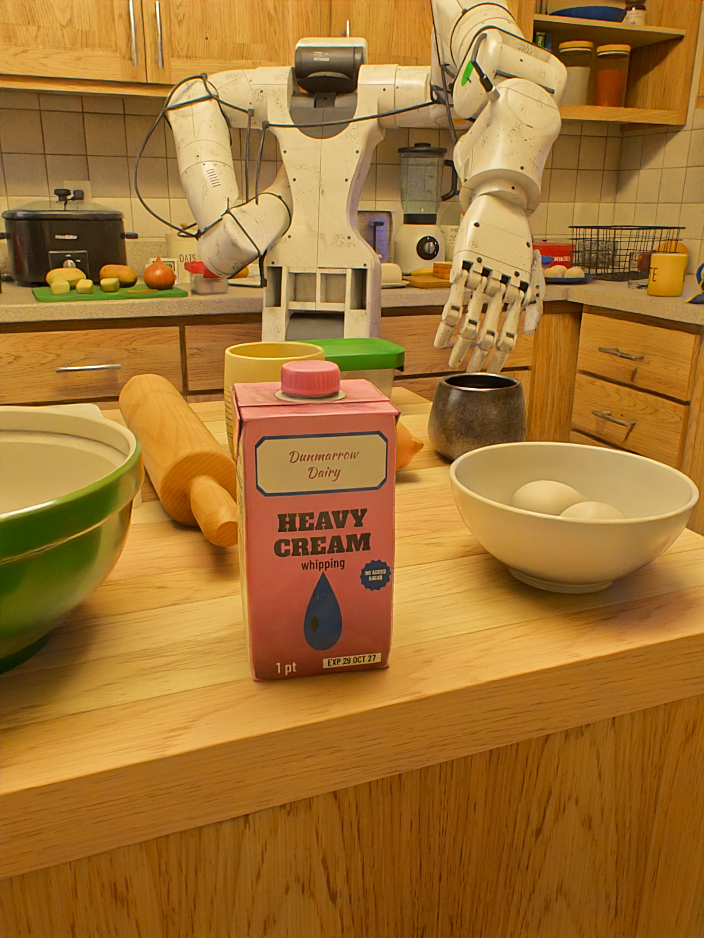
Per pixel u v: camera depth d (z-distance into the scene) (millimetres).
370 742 355
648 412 1947
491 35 799
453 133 1085
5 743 324
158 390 685
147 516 558
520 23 2231
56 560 330
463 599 445
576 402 2208
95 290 1854
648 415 1948
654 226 2486
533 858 432
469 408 648
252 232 1339
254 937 375
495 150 757
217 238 1325
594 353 2113
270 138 2371
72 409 798
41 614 337
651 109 2642
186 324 1853
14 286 2026
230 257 1335
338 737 347
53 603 339
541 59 845
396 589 456
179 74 1938
